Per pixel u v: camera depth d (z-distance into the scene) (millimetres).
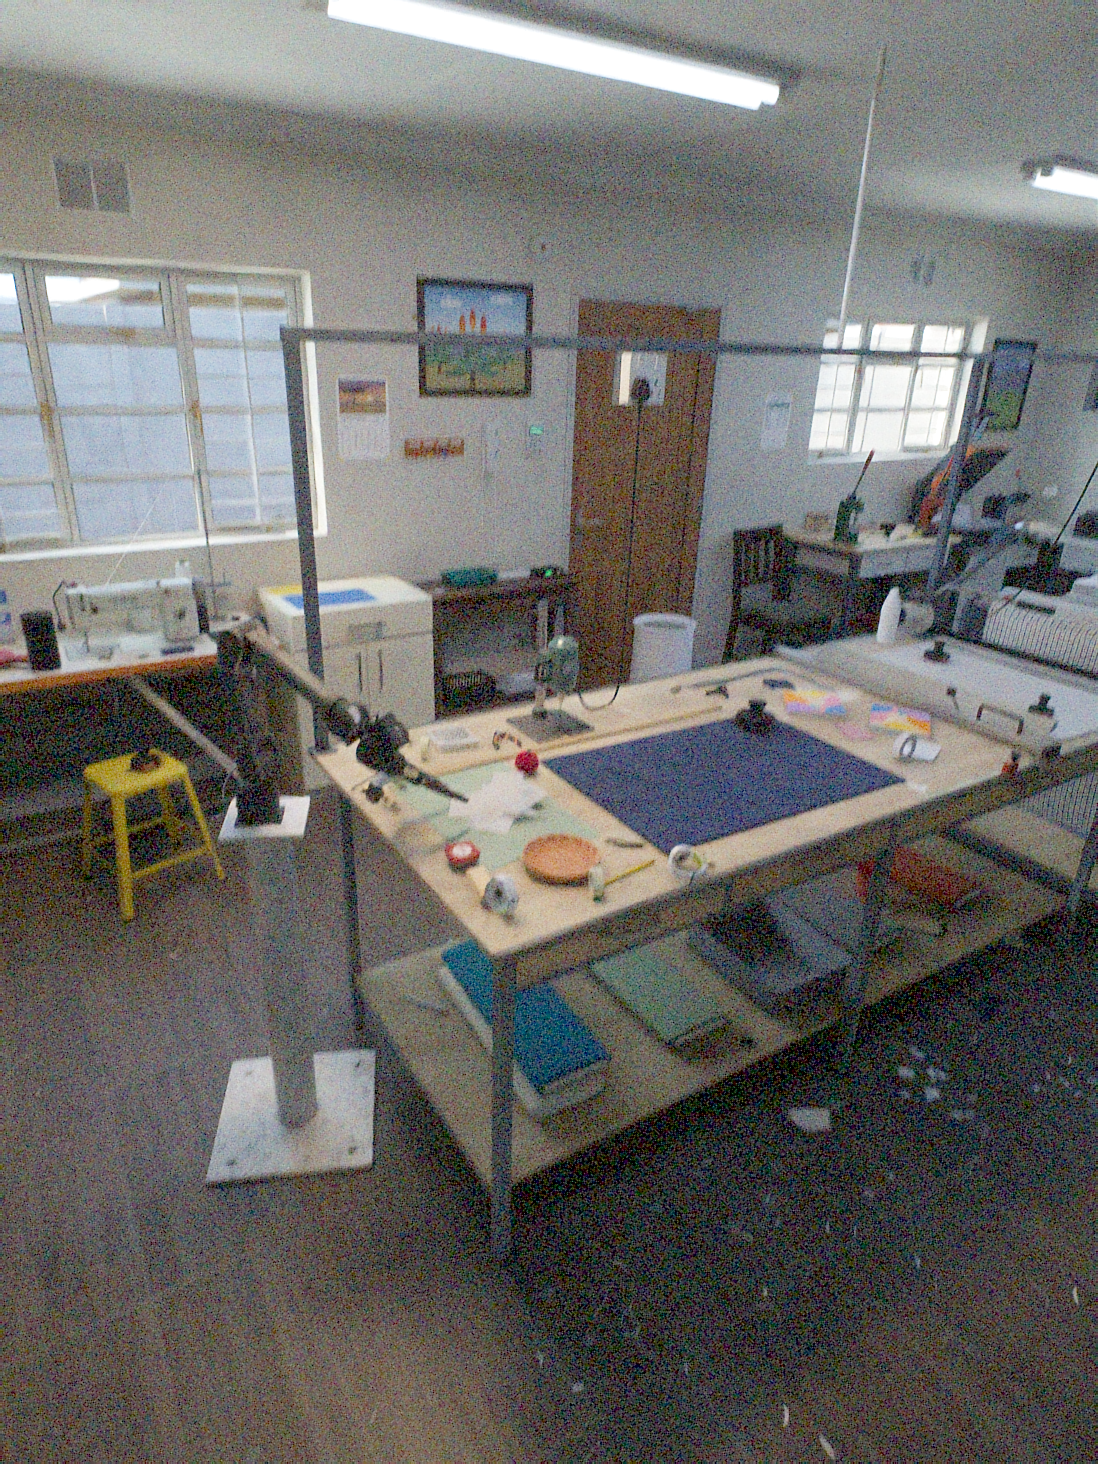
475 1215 2041
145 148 3151
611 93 2913
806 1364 1755
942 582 5601
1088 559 5759
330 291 3637
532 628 2422
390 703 3867
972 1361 1768
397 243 3708
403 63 2663
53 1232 1977
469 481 4260
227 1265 1916
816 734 2445
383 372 3865
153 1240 1965
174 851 3476
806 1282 1911
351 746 2298
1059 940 2979
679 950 2646
